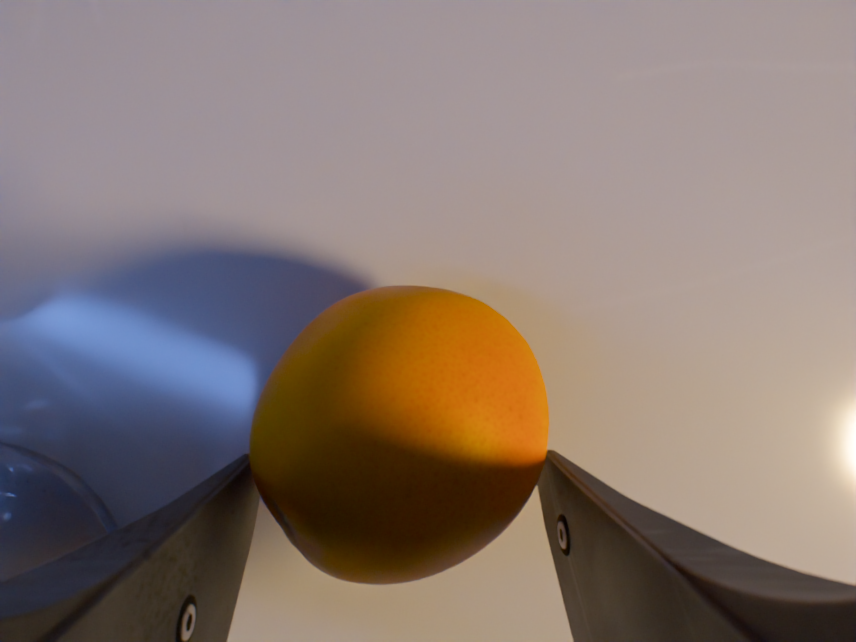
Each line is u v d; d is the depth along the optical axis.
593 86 0.179
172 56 0.169
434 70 0.175
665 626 0.086
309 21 0.171
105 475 0.172
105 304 0.170
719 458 0.187
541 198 0.179
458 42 0.175
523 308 0.180
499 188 0.178
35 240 0.168
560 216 0.179
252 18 0.170
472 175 0.177
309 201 0.173
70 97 0.167
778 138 0.184
